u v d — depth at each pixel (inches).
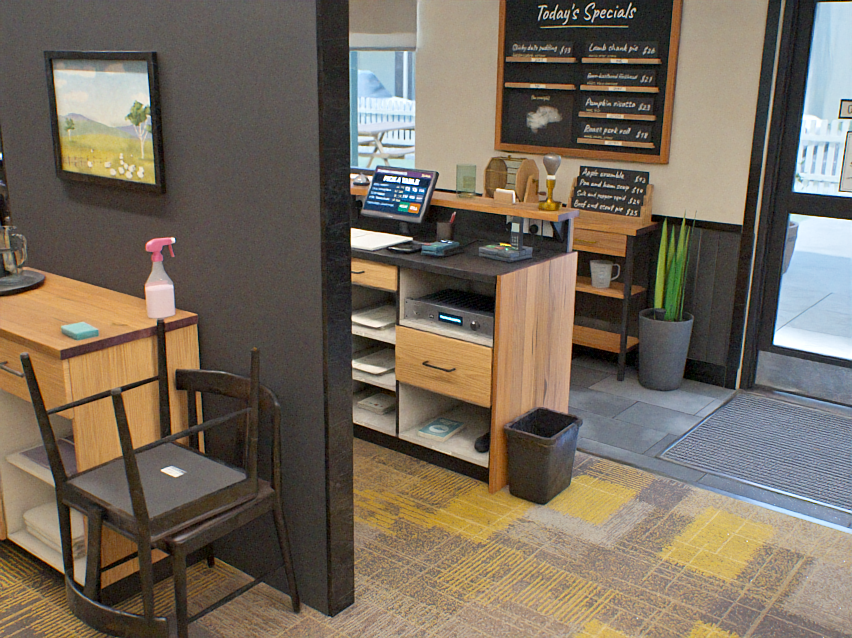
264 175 102.83
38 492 125.11
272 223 103.74
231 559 123.48
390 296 178.28
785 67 174.18
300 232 101.18
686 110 186.58
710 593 118.89
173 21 106.87
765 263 185.62
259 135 101.92
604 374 201.25
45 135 129.57
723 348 192.69
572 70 199.51
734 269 187.60
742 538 132.72
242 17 99.55
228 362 114.45
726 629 111.40
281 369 108.31
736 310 188.56
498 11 208.89
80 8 117.76
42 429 98.65
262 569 119.51
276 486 106.70
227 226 108.82
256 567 120.25
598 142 197.56
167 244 112.50
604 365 207.30
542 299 146.01
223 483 101.69
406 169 161.77
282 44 96.66
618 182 193.60
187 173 111.38
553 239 152.52
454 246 149.26
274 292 106.10
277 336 107.47
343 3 94.51
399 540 130.90
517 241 144.63
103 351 105.83
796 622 112.98
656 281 189.71
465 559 126.17
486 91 215.56
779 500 144.50
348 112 98.13
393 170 163.36
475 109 218.58
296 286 103.51
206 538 98.98
